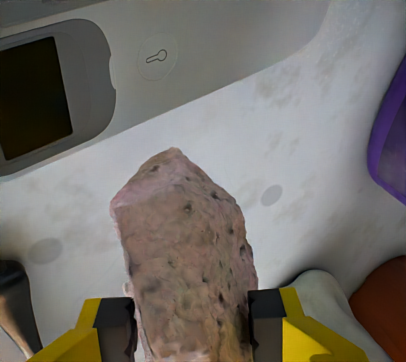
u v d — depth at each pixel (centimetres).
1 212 18.1
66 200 19.3
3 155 12.0
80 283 22.1
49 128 12.5
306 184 26.3
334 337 12.7
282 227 27.4
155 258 12.9
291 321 13.5
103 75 12.8
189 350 11.9
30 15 11.0
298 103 22.7
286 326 13.7
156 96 14.3
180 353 12.0
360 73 23.6
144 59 13.4
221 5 14.4
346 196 28.9
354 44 22.3
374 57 23.5
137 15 12.6
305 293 29.7
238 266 16.1
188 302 12.4
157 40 13.4
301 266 30.7
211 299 13.2
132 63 13.2
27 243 19.5
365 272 35.6
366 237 32.8
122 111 13.7
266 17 15.9
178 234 13.5
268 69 20.7
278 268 29.5
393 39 23.4
